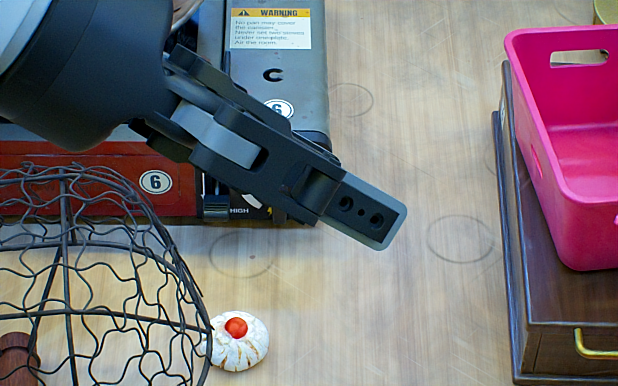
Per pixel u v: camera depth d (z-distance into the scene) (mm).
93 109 522
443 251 1087
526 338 969
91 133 530
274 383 991
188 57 575
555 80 1067
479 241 1095
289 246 1087
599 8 1247
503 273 1072
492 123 1187
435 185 1139
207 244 1086
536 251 999
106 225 1098
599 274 984
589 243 954
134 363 1000
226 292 1051
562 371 988
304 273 1067
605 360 979
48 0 509
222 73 551
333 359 1008
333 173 534
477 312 1043
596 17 1244
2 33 492
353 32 1280
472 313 1042
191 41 1120
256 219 1107
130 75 520
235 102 552
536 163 1013
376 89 1223
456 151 1169
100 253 1076
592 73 1068
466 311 1043
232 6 1150
